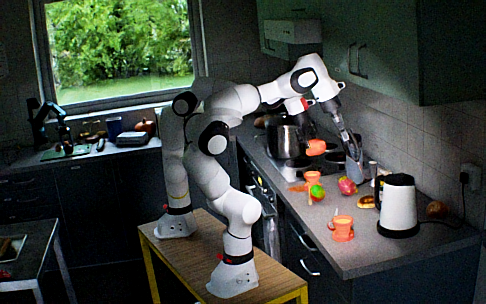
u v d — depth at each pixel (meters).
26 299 3.168
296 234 2.368
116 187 3.443
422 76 1.510
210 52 3.908
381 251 1.735
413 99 1.565
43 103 3.771
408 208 1.788
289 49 2.925
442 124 1.952
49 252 2.024
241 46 3.948
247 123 3.791
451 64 1.521
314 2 2.337
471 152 1.767
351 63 2.029
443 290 1.782
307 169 2.651
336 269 1.707
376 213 2.049
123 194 3.468
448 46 1.501
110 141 3.656
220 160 3.557
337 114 1.794
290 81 1.732
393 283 1.708
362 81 1.952
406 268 1.702
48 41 3.755
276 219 2.571
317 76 1.758
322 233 1.929
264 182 2.740
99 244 3.530
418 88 1.521
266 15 3.292
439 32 1.481
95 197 3.428
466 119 1.771
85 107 3.954
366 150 2.790
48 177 3.312
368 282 1.679
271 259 2.082
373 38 1.782
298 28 2.292
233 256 1.858
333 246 1.816
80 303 3.119
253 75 4.027
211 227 2.443
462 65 1.531
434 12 1.458
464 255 1.757
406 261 1.693
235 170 3.603
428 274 1.737
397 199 1.785
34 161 3.321
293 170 2.656
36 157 3.421
